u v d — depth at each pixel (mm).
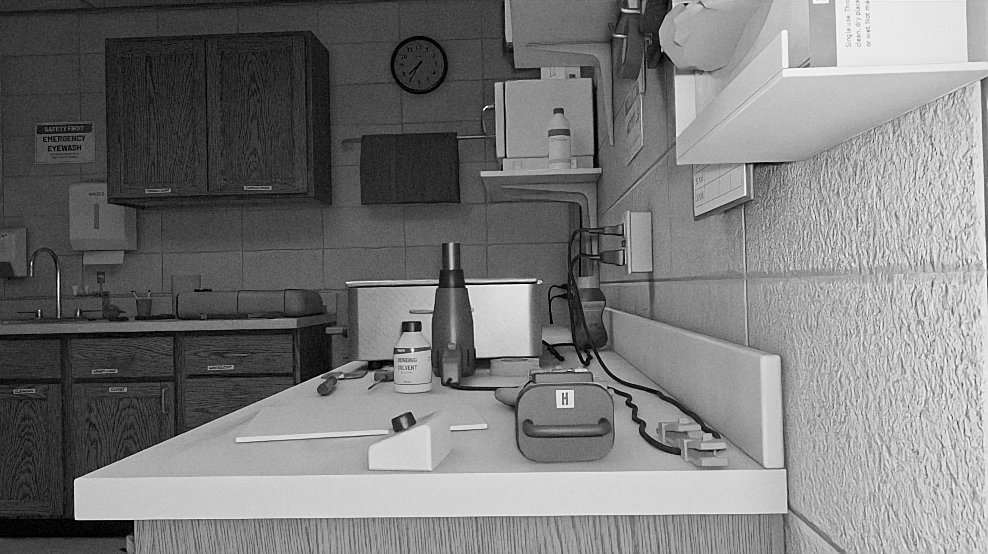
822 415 573
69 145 3751
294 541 682
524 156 2331
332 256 3688
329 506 671
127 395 3098
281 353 3071
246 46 3387
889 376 464
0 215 3766
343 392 1212
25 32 3773
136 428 3103
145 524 688
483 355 1507
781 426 655
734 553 664
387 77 3688
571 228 3637
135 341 3099
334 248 3688
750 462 682
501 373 1384
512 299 1506
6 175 3767
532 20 1742
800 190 608
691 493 657
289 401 1127
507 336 1505
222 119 3396
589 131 2322
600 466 680
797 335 623
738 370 728
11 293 3757
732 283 820
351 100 3694
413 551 677
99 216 3624
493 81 3664
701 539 666
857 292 507
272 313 3078
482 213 3657
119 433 3106
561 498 662
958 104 383
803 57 360
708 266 928
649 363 1280
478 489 665
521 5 1648
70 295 3744
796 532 637
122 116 3413
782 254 655
